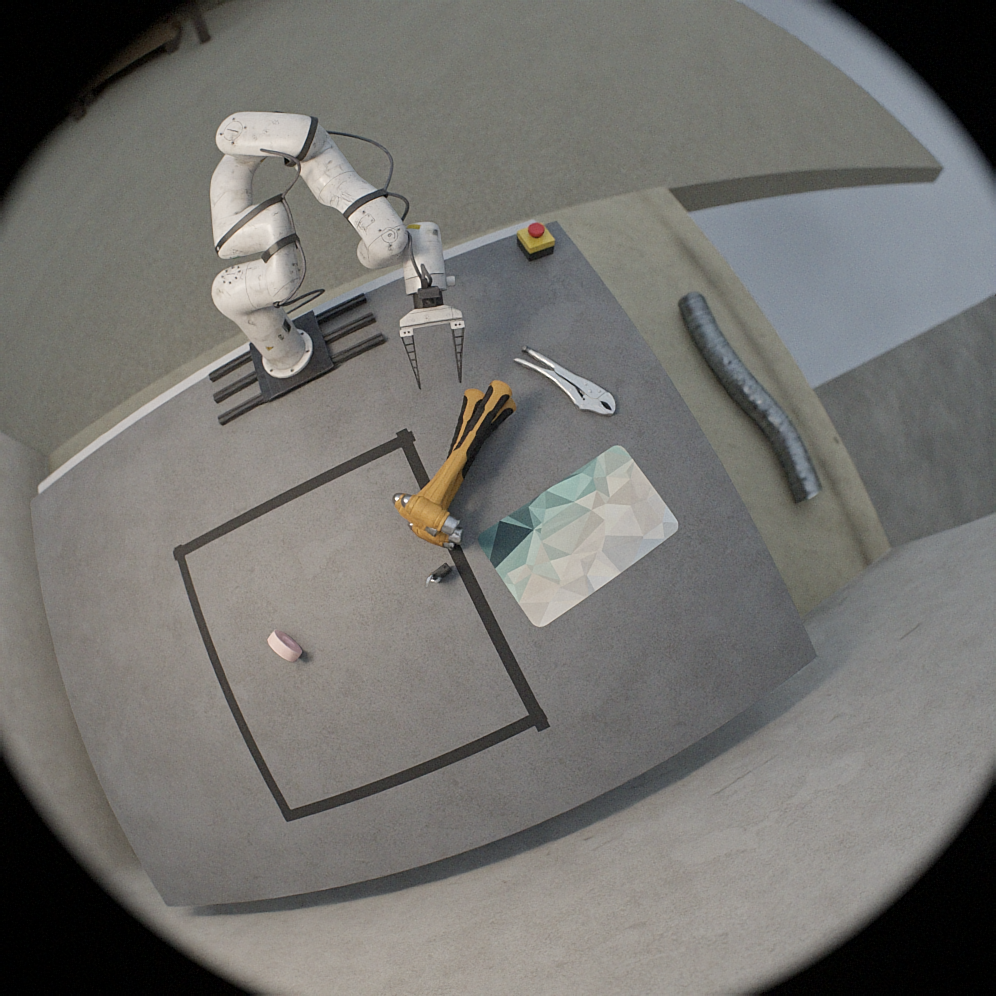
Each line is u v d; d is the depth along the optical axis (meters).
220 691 0.913
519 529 1.008
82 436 2.066
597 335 1.130
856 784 0.568
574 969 0.446
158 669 0.920
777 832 0.581
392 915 0.763
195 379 1.121
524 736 0.898
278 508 1.025
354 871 0.804
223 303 0.812
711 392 2.080
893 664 0.883
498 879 0.836
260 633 0.951
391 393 1.094
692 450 1.053
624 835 0.843
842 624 1.400
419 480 1.039
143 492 1.037
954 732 0.488
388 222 0.767
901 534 1.924
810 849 0.484
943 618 0.888
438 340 1.129
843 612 1.511
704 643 0.942
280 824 0.831
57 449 2.050
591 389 1.074
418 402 1.087
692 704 0.907
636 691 0.919
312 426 1.076
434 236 0.853
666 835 0.765
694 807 0.826
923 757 0.499
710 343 2.016
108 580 0.975
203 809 0.828
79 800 1.262
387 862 0.814
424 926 0.691
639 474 1.037
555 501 1.023
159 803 0.821
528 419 1.074
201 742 0.877
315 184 0.756
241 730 0.890
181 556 0.994
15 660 1.308
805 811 0.591
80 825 1.169
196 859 0.783
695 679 0.922
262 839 0.816
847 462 1.989
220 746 0.877
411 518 0.894
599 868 0.743
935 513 1.946
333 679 0.928
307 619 0.961
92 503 1.030
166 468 1.053
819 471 1.978
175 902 0.731
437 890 0.853
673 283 2.239
